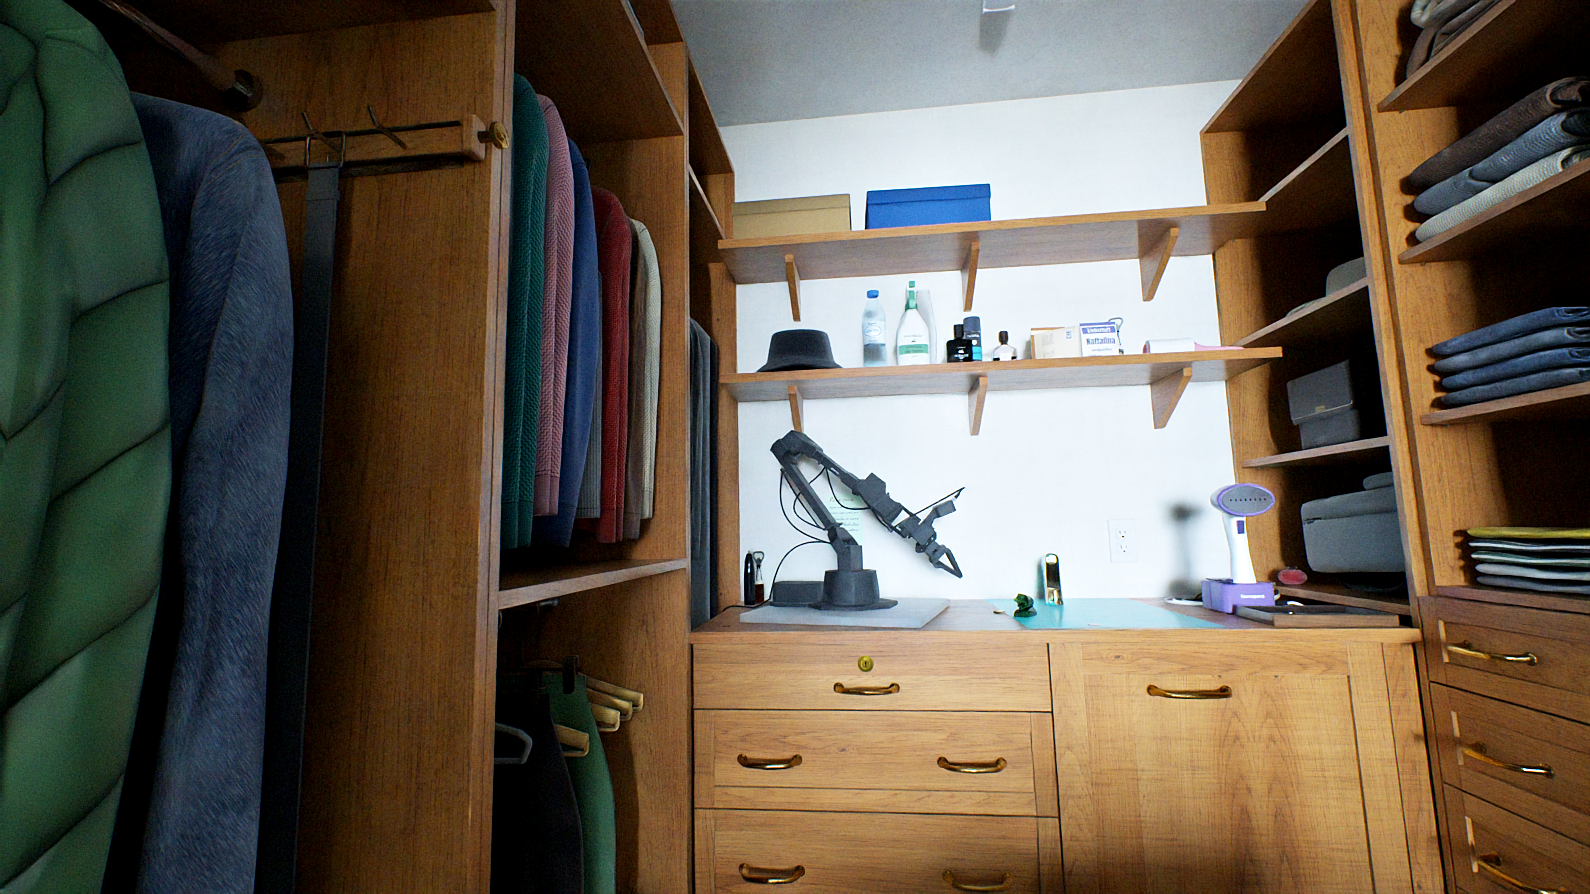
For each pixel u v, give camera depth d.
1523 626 1.032
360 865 0.626
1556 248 1.223
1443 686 1.180
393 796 0.630
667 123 1.445
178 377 0.451
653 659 1.362
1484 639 1.107
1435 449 1.239
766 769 1.308
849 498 1.941
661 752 1.338
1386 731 1.231
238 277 0.456
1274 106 1.804
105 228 0.387
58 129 0.363
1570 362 1.003
